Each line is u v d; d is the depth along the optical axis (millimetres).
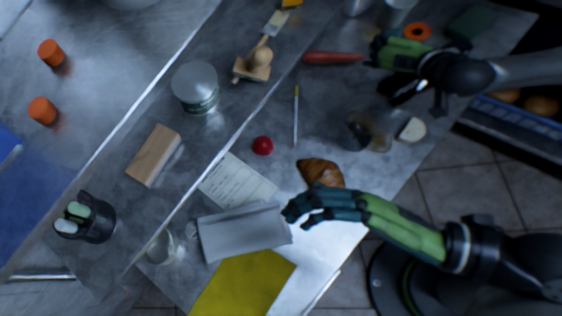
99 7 341
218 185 1011
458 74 624
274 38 604
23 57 359
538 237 346
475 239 361
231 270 927
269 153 978
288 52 587
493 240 353
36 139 318
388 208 402
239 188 987
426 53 691
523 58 627
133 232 587
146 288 1820
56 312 1030
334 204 424
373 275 1490
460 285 1185
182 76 576
